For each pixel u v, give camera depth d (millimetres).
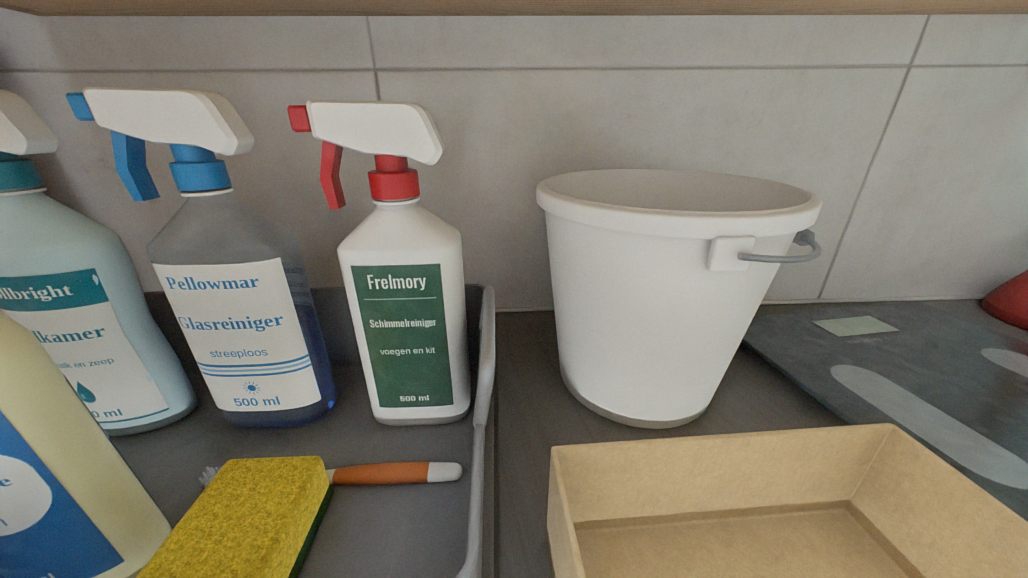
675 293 237
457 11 350
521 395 355
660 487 221
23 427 162
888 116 426
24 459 164
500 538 234
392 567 215
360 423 318
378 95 396
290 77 384
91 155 408
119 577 201
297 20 364
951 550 188
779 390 357
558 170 435
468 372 319
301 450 293
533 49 382
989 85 414
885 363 358
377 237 246
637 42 383
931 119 427
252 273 253
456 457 285
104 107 217
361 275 253
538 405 342
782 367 354
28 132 228
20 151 228
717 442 208
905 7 355
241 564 182
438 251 249
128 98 216
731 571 212
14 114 225
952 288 527
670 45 386
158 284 475
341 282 485
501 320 488
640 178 387
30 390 162
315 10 343
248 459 240
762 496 232
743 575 210
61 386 175
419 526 237
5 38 361
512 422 324
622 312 259
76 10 336
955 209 476
